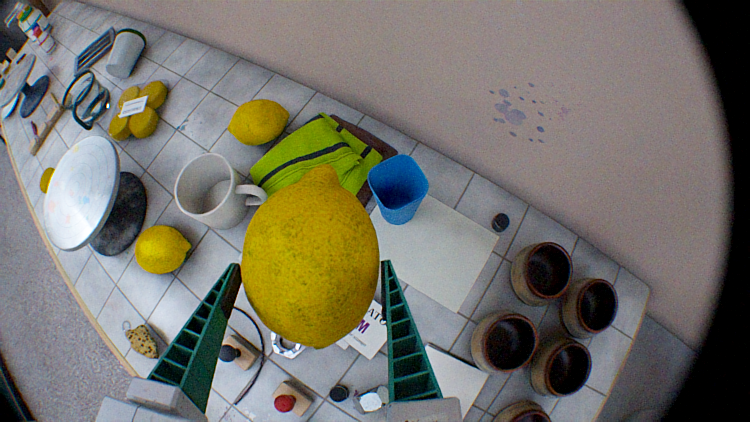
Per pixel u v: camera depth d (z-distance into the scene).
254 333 0.485
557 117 0.322
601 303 0.403
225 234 0.548
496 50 0.307
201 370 0.135
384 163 0.446
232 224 0.535
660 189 0.270
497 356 0.419
